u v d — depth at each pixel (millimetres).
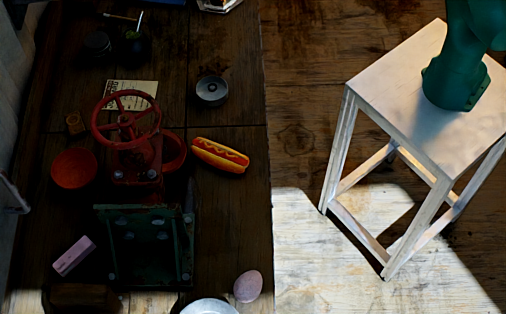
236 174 1378
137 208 1133
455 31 1275
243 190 1352
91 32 1617
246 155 1402
